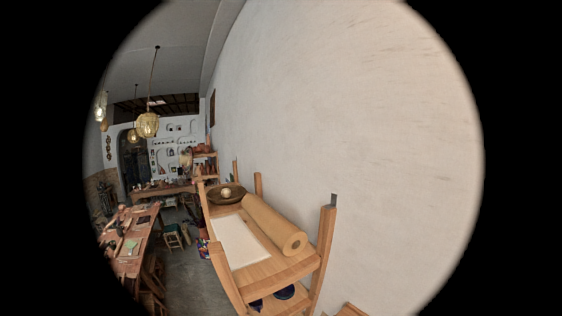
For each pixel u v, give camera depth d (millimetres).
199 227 1979
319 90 449
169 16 906
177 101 5377
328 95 423
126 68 1515
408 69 206
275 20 586
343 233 429
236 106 1244
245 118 1062
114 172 3131
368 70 293
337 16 306
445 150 175
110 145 2924
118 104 3123
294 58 523
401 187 271
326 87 423
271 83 698
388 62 242
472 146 115
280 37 576
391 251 283
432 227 196
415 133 231
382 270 297
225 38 1674
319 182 507
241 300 293
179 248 2150
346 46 323
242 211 836
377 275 309
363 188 364
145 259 1191
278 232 500
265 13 662
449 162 168
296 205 639
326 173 476
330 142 447
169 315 769
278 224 533
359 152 365
